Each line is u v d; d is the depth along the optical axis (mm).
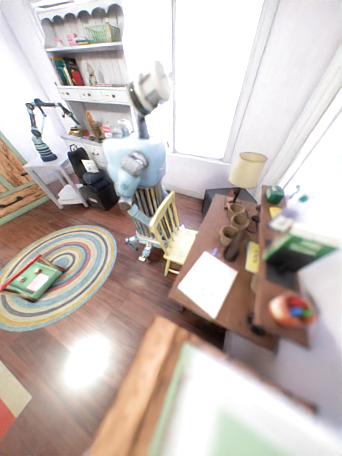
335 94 1024
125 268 1480
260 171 796
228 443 127
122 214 2087
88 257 1565
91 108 1961
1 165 1731
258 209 1071
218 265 733
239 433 131
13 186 1888
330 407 308
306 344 379
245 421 135
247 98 1290
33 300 1211
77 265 1495
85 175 1714
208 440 129
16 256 1562
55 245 1674
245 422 135
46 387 898
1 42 1755
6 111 1965
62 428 792
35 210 2128
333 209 496
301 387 385
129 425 347
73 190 2094
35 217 2019
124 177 696
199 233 899
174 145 1936
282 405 145
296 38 990
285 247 464
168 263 1205
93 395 877
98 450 323
